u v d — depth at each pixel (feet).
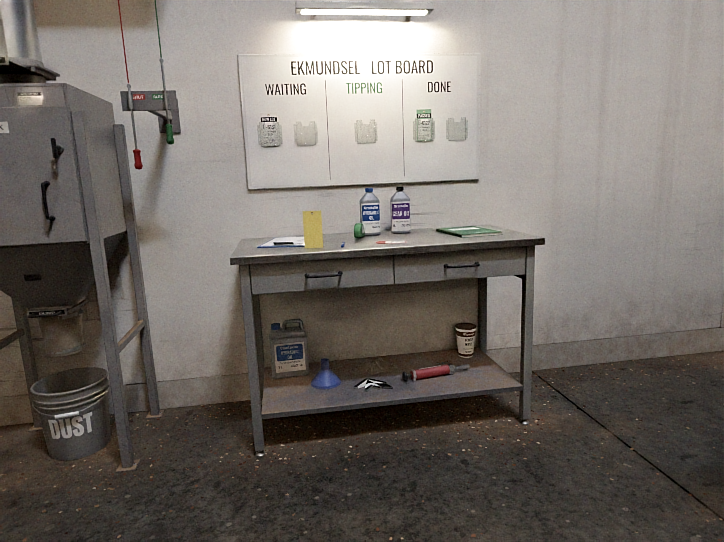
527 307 7.370
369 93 8.288
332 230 8.663
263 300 8.698
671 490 6.062
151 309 8.428
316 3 7.504
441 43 8.375
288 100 8.109
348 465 6.855
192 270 8.416
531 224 9.221
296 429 7.885
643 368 9.675
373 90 8.289
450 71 8.429
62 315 6.927
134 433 7.967
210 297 8.546
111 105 7.591
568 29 8.666
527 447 7.116
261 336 8.568
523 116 8.824
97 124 6.943
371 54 8.181
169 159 8.041
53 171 6.082
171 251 8.306
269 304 8.728
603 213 9.407
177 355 8.639
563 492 6.106
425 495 6.155
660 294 9.921
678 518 5.583
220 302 8.588
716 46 9.150
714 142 9.498
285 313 8.802
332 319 8.956
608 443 7.134
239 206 8.345
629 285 9.775
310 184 8.410
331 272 6.818
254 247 7.315
